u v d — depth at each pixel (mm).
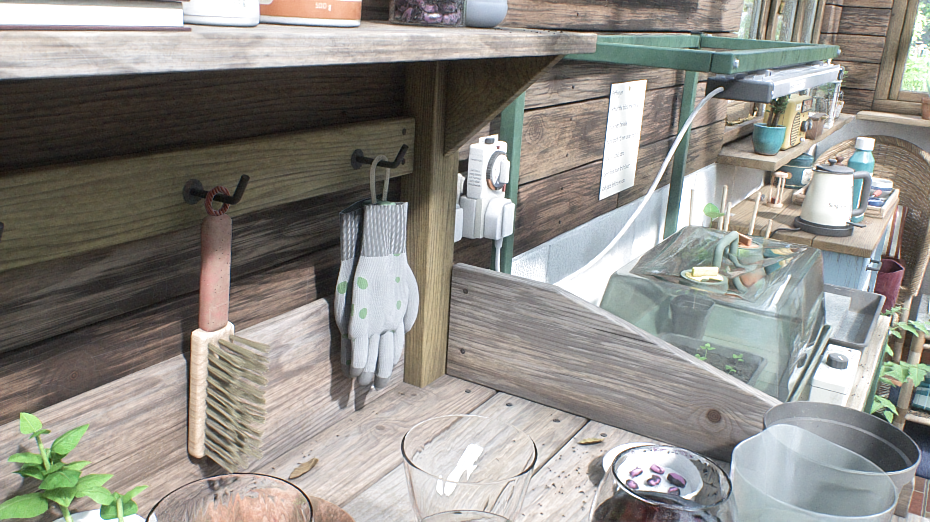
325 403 920
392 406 995
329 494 812
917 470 2709
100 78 641
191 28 473
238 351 706
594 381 977
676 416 933
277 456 866
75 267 655
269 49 479
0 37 347
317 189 830
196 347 707
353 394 964
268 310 861
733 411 898
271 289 859
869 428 793
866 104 3824
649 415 950
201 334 705
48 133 614
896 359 3460
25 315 627
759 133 2358
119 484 693
